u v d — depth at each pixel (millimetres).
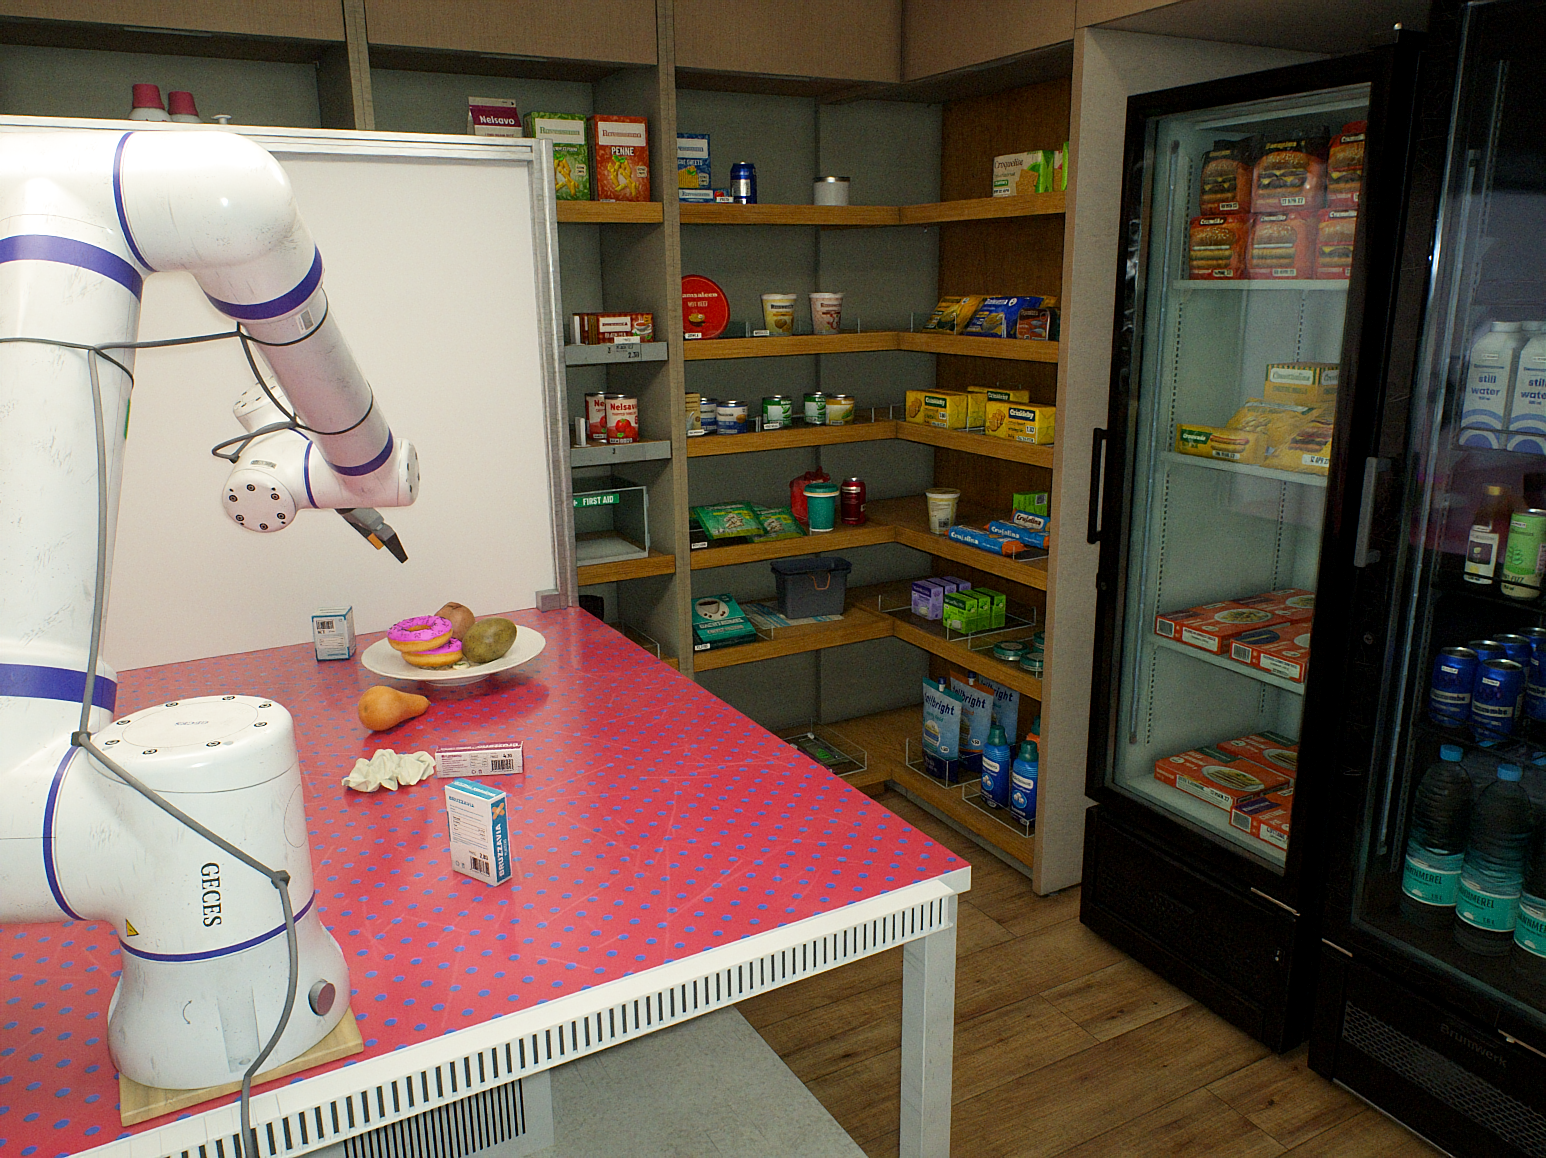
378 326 2116
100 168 1094
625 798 1507
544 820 1450
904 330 3225
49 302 1060
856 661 3539
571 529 2344
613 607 3144
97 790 927
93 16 1989
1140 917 2415
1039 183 2550
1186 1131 1977
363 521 1822
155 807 913
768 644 2924
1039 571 2557
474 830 1291
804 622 3122
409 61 2500
